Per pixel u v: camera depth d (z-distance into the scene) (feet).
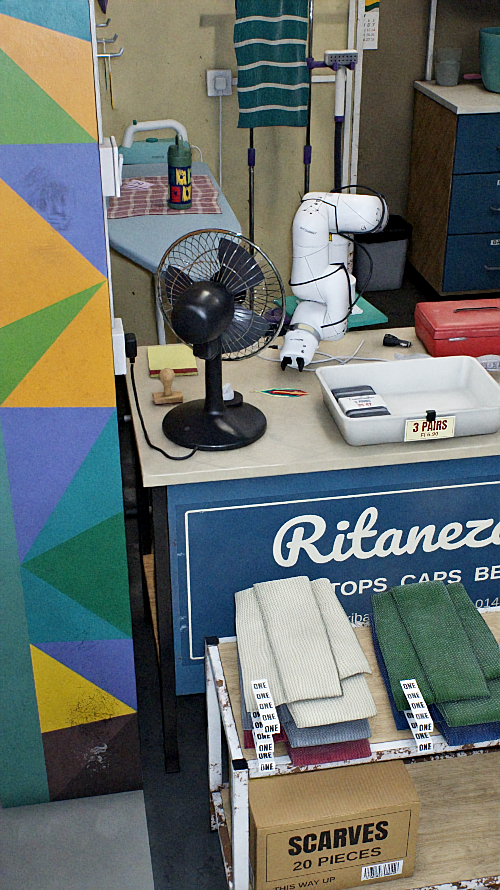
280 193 12.877
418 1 15.171
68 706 7.158
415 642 6.202
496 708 5.762
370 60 15.448
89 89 5.294
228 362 7.942
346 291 7.611
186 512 6.737
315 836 6.165
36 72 5.212
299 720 5.494
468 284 15.379
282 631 6.057
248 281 6.562
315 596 6.359
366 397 7.148
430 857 6.653
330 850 6.251
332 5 11.945
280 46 11.321
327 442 6.864
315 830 6.140
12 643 6.827
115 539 6.588
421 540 7.175
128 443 12.133
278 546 6.989
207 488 6.680
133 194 10.685
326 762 5.654
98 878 6.984
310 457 6.693
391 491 6.939
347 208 7.520
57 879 6.977
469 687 5.868
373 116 15.848
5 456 6.181
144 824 7.372
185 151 9.964
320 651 5.893
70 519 6.462
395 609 6.505
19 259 5.641
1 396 5.997
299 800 6.209
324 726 5.649
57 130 5.360
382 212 7.669
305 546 7.028
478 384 7.321
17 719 7.134
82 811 7.472
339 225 7.591
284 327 7.692
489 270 15.331
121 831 7.319
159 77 11.987
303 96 11.618
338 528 7.006
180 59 11.934
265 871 6.218
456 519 7.142
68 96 5.292
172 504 6.691
